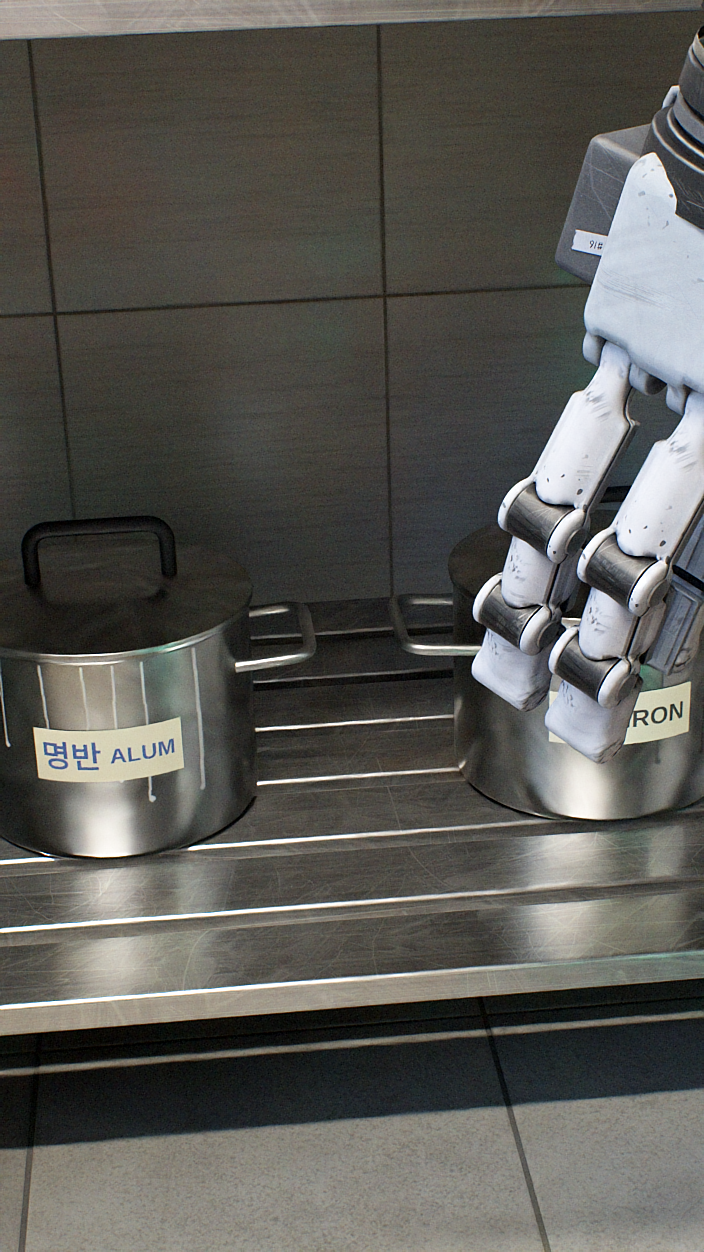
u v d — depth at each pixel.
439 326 1.515
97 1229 1.151
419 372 1.528
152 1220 1.156
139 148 1.438
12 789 1.195
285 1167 1.196
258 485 1.553
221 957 1.102
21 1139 1.228
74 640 1.147
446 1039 1.310
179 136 1.437
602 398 0.482
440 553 1.592
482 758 1.244
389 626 1.512
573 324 1.524
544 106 1.455
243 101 1.432
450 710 1.377
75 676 1.144
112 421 1.520
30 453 1.524
